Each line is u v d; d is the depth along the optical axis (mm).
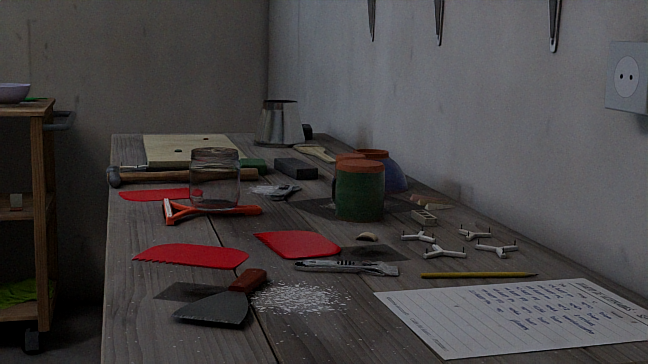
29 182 3357
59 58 3300
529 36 1280
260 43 3493
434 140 1674
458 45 1547
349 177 1344
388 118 1957
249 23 3466
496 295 988
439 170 1651
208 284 1005
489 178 1428
